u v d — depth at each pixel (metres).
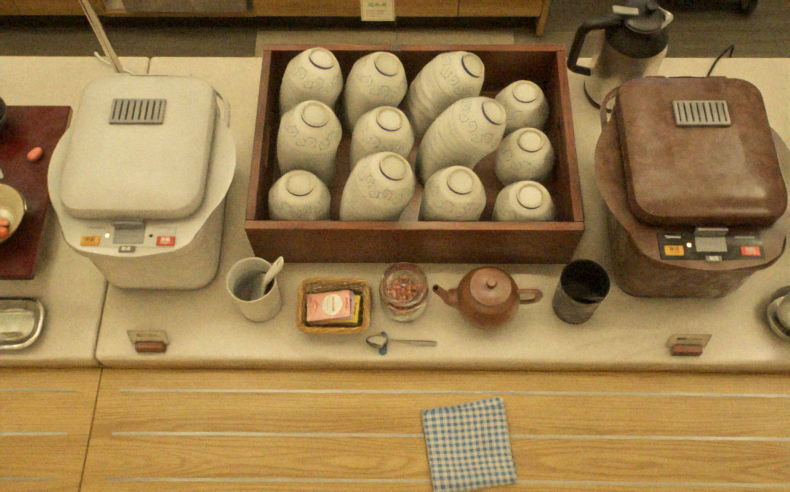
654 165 1.305
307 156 1.435
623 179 1.358
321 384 1.447
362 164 1.360
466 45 1.558
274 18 2.771
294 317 1.453
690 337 1.386
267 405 1.431
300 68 1.485
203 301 1.469
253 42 2.775
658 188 1.286
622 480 1.366
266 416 1.422
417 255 1.468
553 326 1.441
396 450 1.393
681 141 1.321
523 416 1.417
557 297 1.402
